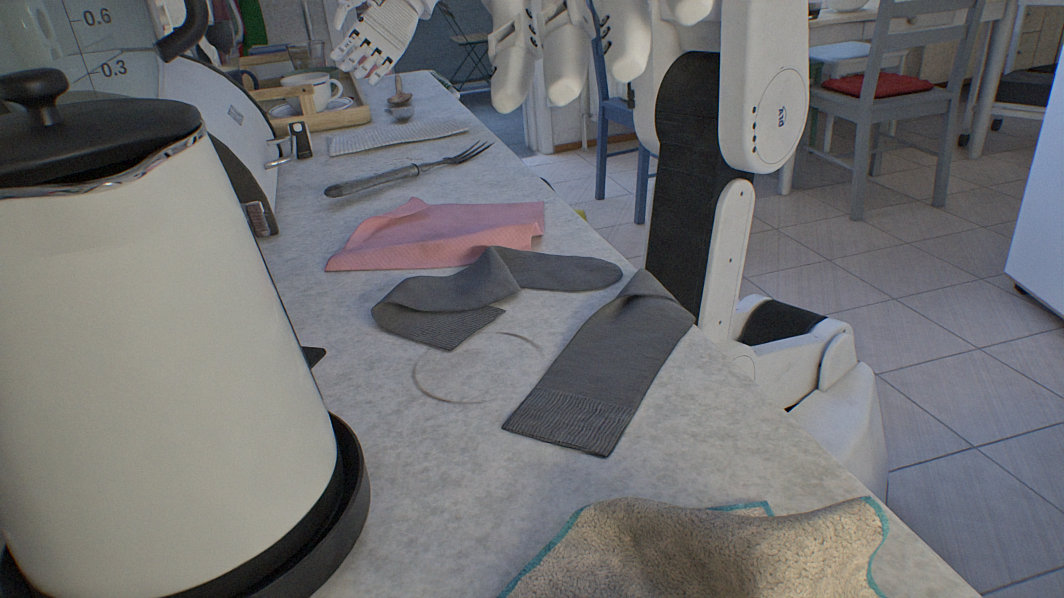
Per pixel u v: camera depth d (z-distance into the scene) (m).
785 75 0.949
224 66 1.274
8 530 0.310
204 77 0.930
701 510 0.310
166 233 0.274
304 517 0.348
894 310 2.271
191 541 0.307
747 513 0.363
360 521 0.378
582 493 0.392
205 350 0.293
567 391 0.474
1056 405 1.799
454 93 1.735
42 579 0.312
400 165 0.981
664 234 1.086
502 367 0.511
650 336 0.525
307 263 0.708
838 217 2.958
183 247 0.281
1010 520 1.492
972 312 2.220
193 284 0.286
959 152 3.532
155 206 0.266
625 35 0.190
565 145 4.131
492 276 0.613
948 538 1.466
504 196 0.832
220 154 0.733
